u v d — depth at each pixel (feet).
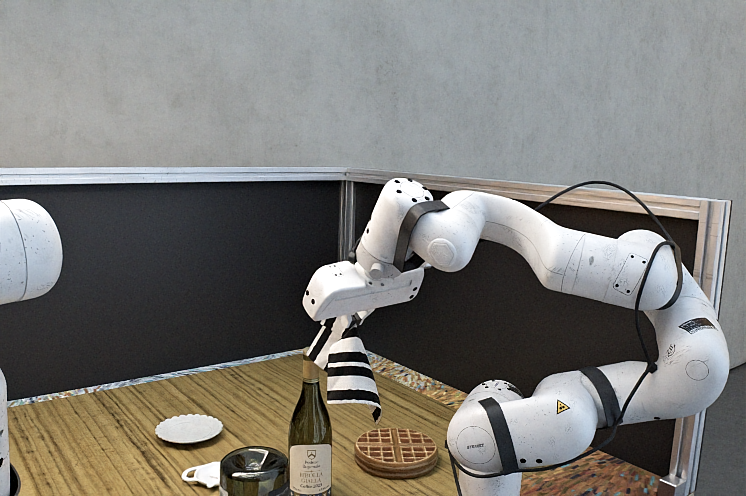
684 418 4.206
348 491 4.203
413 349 6.501
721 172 13.794
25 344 5.413
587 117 10.608
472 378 5.882
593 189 4.617
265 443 4.837
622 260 2.735
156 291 6.036
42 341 5.492
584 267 2.765
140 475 4.295
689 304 2.939
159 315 6.085
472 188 5.544
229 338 6.556
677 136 12.450
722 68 13.212
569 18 9.987
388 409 5.542
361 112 7.872
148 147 6.384
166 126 6.463
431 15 8.315
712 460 10.932
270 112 7.137
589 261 2.768
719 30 12.930
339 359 3.440
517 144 9.656
